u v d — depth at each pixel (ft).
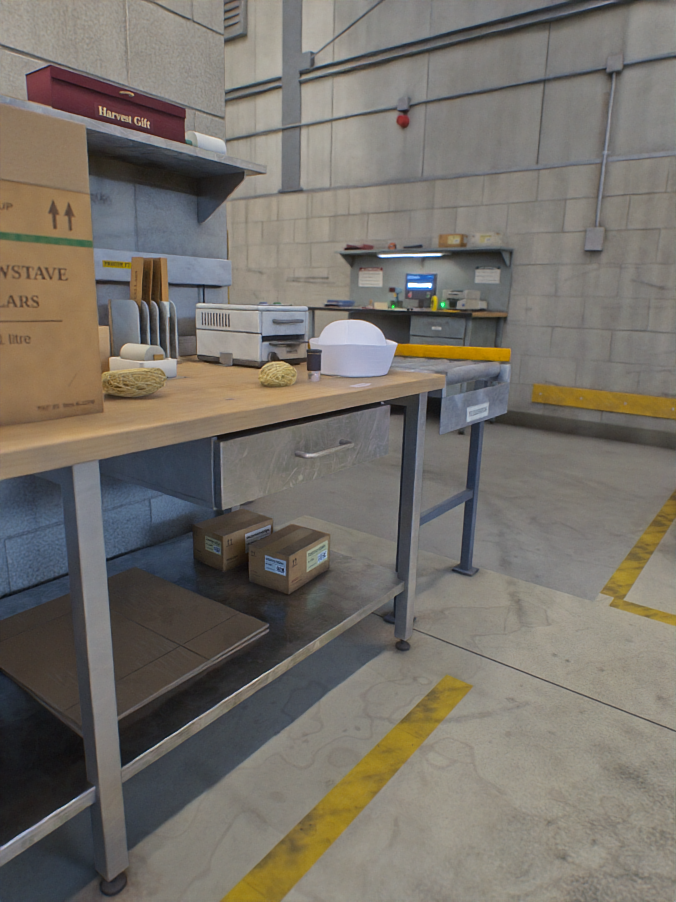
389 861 3.560
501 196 15.690
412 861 3.564
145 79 5.467
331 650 5.703
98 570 2.887
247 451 3.426
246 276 21.656
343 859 3.565
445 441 14.443
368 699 5.014
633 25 13.275
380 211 17.917
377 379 4.771
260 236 20.927
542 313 15.582
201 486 3.407
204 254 6.324
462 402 5.850
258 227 20.911
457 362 6.638
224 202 6.420
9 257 2.644
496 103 15.352
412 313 15.352
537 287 15.543
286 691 5.087
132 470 3.798
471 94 15.693
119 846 3.275
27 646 4.283
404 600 5.605
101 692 3.016
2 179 2.569
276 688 5.122
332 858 3.569
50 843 3.609
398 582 5.532
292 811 3.892
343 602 5.137
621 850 3.670
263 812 3.878
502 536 8.626
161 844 3.627
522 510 9.743
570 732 4.687
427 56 16.224
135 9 5.280
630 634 6.122
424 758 4.379
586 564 7.764
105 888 3.313
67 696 3.765
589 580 7.311
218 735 4.551
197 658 4.204
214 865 3.503
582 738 4.624
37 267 2.747
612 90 13.663
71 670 4.026
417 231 17.307
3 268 2.631
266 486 3.604
